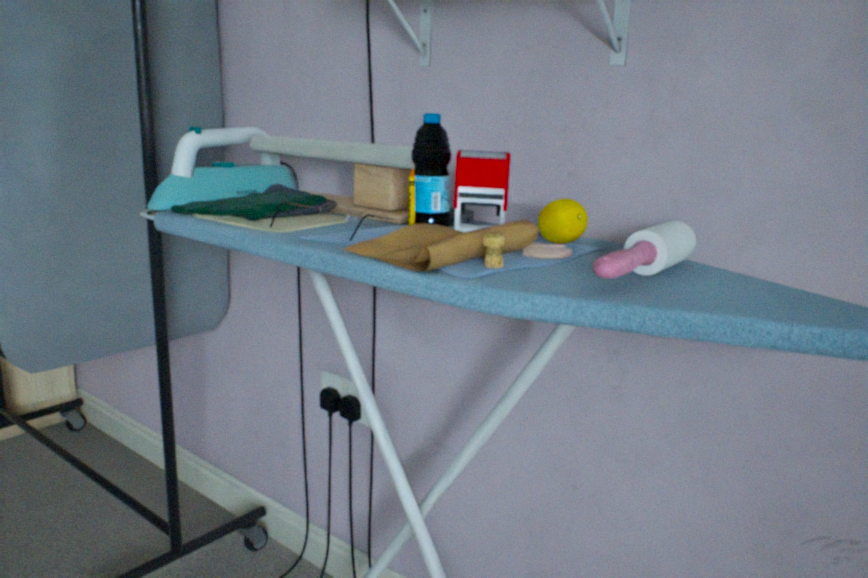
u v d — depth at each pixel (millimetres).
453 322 1307
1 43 1235
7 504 1903
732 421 1009
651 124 1008
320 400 1546
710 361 1014
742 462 1010
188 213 1129
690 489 1068
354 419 1486
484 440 1051
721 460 1029
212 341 1839
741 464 1012
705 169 971
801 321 666
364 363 1482
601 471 1162
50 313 1384
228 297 1699
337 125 1409
